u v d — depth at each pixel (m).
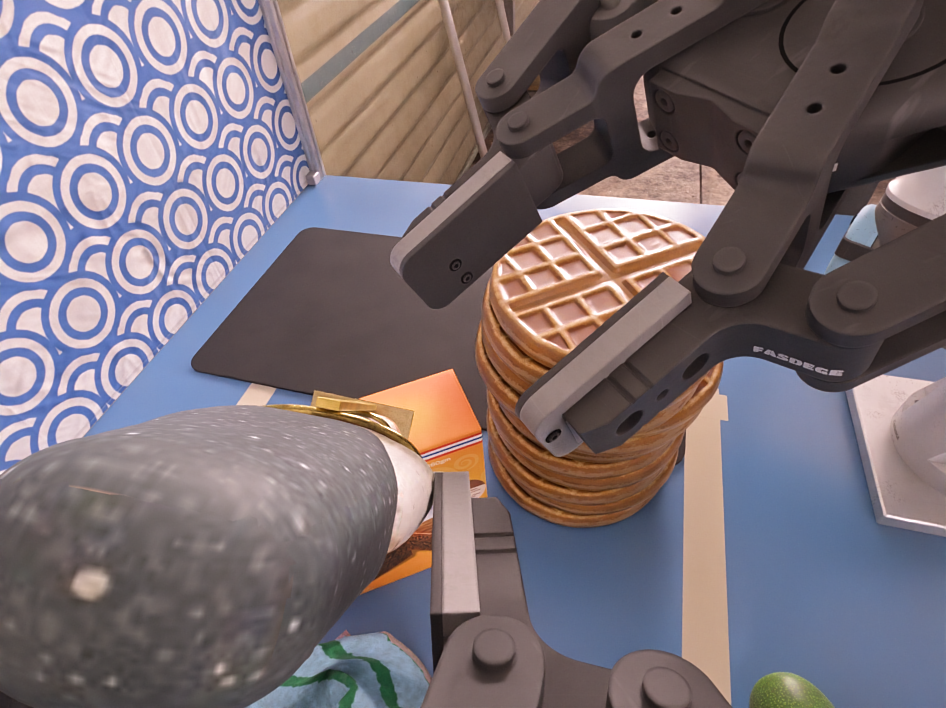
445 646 0.065
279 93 0.855
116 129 0.596
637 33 0.118
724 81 0.110
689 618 0.436
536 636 0.066
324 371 0.649
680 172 2.279
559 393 0.097
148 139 0.637
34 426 0.558
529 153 0.128
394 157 1.668
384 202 0.909
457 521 0.088
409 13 1.595
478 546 0.089
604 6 0.142
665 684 0.058
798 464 0.522
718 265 0.091
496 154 0.128
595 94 0.120
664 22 0.115
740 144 0.109
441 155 2.076
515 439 0.454
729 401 0.578
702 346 0.095
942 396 0.471
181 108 0.676
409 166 1.778
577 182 0.139
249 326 0.715
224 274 0.797
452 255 0.133
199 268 0.747
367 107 1.453
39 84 0.512
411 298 0.728
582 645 0.429
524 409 0.099
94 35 0.556
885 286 0.081
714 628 0.430
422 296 0.136
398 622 0.451
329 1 1.200
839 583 0.446
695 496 0.507
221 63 0.729
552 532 0.494
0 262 0.503
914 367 0.590
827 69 0.094
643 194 2.186
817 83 0.094
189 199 0.711
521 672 0.061
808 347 0.089
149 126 0.636
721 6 0.110
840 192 0.114
